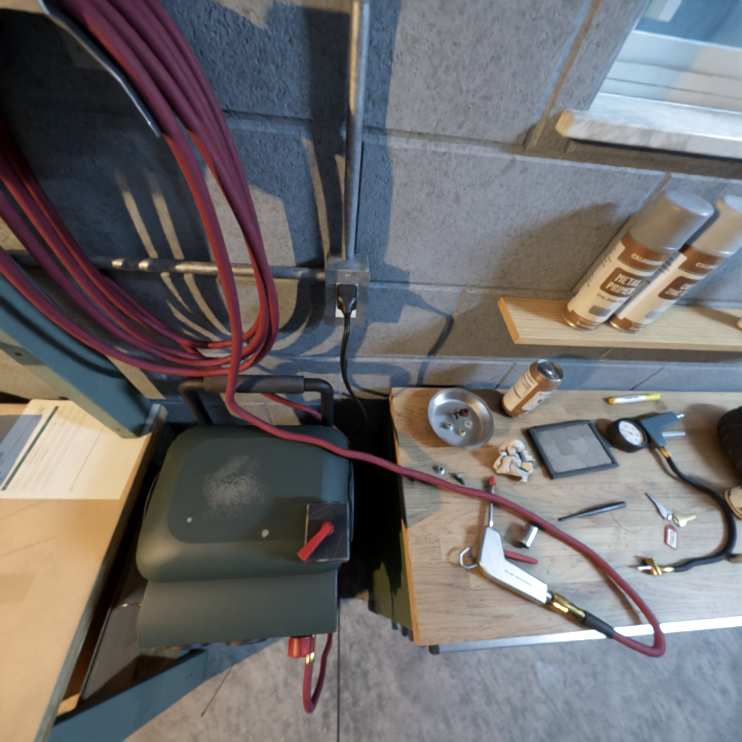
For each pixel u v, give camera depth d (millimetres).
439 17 276
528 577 516
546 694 1149
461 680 1146
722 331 558
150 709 753
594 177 394
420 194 400
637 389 861
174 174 366
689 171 397
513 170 382
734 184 411
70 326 397
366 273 440
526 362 729
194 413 586
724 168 394
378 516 914
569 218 438
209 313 548
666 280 449
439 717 1084
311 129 339
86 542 561
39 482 608
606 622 510
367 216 420
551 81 316
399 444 652
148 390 738
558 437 693
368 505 1170
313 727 1038
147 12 231
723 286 560
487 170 381
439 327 610
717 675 1238
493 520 584
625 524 607
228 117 327
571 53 301
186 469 519
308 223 423
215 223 291
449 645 532
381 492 867
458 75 308
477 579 526
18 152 305
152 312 539
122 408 619
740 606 546
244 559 461
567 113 331
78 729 537
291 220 419
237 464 533
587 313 491
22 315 418
